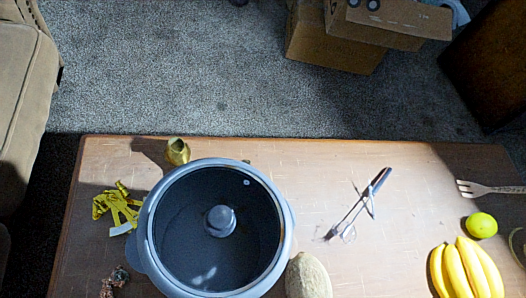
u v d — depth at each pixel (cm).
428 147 102.8
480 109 167.2
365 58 161.7
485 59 161.5
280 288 71.7
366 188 89.9
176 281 48.7
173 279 48.7
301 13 148.7
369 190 86.1
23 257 97.7
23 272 96.1
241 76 153.4
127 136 83.4
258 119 143.3
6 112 75.3
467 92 172.9
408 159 98.5
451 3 131.1
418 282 79.2
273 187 60.2
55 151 116.0
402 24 126.3
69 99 128.2
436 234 87.1
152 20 160.8
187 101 140.2
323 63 166.4
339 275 76.0
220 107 142.0
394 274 78.9
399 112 163.7
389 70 179.0
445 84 183.2
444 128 164.6
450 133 164.0
